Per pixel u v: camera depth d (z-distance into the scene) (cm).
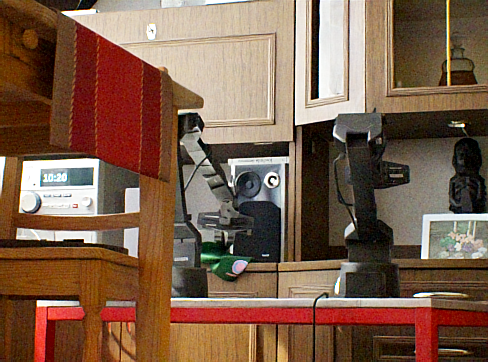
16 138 206.1
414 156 333.5
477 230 302.0
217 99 317.4
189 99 195.0
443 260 263.8
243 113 314.4
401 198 332.9
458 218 304.8
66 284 178.3
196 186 353.6
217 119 316.5
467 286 261.6
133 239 309.8
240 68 316.6
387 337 265.3
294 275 284.9
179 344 294.9
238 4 319.6
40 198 325.3
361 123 217.1
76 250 176.4
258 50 315.7
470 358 259.1
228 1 322.0
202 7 322.9
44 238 323.2
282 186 315.1
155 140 178.0
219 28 320.3
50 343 251.8
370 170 219.1
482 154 327.4
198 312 229.8
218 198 283.5
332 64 345.6
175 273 255.8
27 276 180.0
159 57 324.9
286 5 315.0
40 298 215.3
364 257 235.2
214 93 317.9
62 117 149.2
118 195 334.6
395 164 256.5
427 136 330.0
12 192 220.7
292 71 311.6
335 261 274.6
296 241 306.4
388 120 306.5
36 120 195.1
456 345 260.5
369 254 235.0
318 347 276.0
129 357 298.7
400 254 329.4
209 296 294.1
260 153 331.0
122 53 167.5
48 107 194.7
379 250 234.7
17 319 310.6
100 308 176.9
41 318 252.0
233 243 316.8
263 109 312.7
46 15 146.7
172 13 325.6
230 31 319.2
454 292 262.6
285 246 313.2
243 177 320.3
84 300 176.4
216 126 315.8
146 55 326.3
